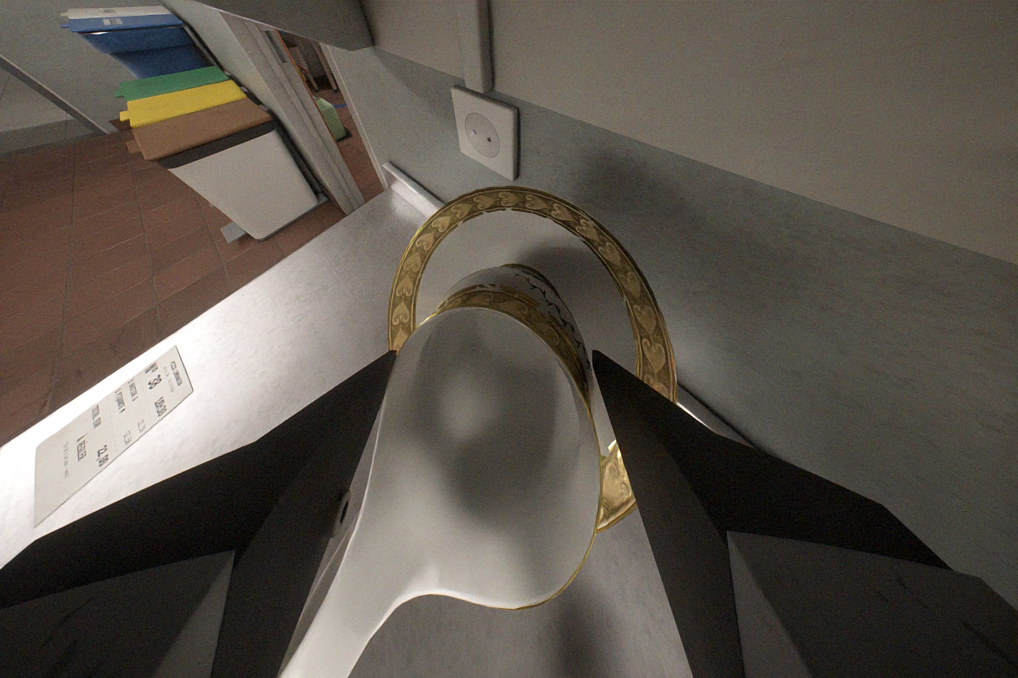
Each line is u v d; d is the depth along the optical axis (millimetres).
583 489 83
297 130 1242
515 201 135
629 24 140
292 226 1558
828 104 111
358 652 74
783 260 149
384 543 85
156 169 1993
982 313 117
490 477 107
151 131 1198
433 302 153
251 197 1361
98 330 1195
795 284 151
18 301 1316
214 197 1250
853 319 143
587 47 160
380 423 94
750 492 56
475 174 327
